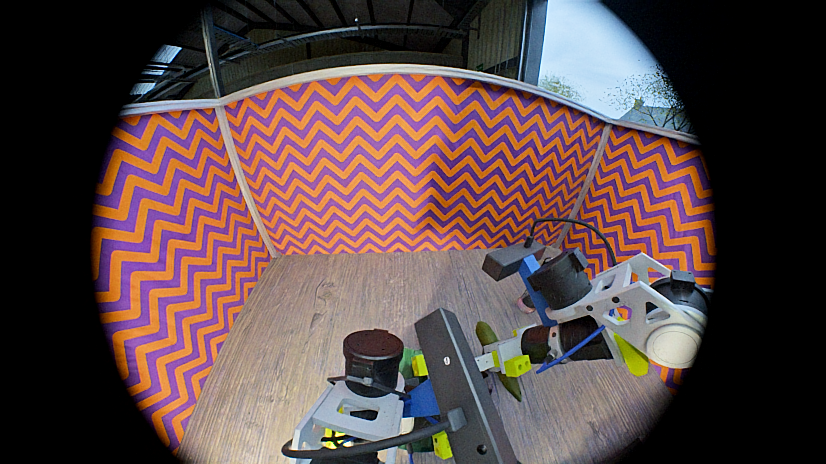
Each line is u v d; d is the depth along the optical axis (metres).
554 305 0.163
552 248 0.709
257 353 0.354
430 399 0.110
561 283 0.153
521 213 0.611
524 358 0.186
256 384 0.294
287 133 0.406
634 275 0.355
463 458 0.067
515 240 0.691
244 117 0.355
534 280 0.182
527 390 0.298
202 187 0.321
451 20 2.983
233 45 1.642
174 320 0.230
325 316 0.466
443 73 0.332
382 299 0.520
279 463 0.181
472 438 0.072
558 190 0.552
